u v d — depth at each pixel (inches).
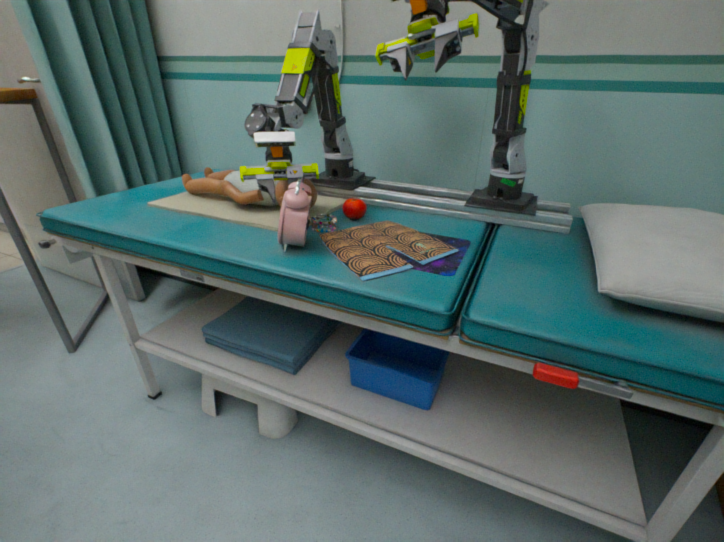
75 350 59.32
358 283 26.92
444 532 36.63
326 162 45.75
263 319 46.05
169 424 47.29
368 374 37.97
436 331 25.59
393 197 42.59
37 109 57.81
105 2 47.61
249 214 38.74
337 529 36.64
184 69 56.45
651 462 44.06
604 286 23.05
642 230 27.01
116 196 44.76
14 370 55.26
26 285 77.59
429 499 39.51
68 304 71.53
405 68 24.56
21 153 67.53
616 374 21.28
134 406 49.74
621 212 31.44
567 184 42.53
